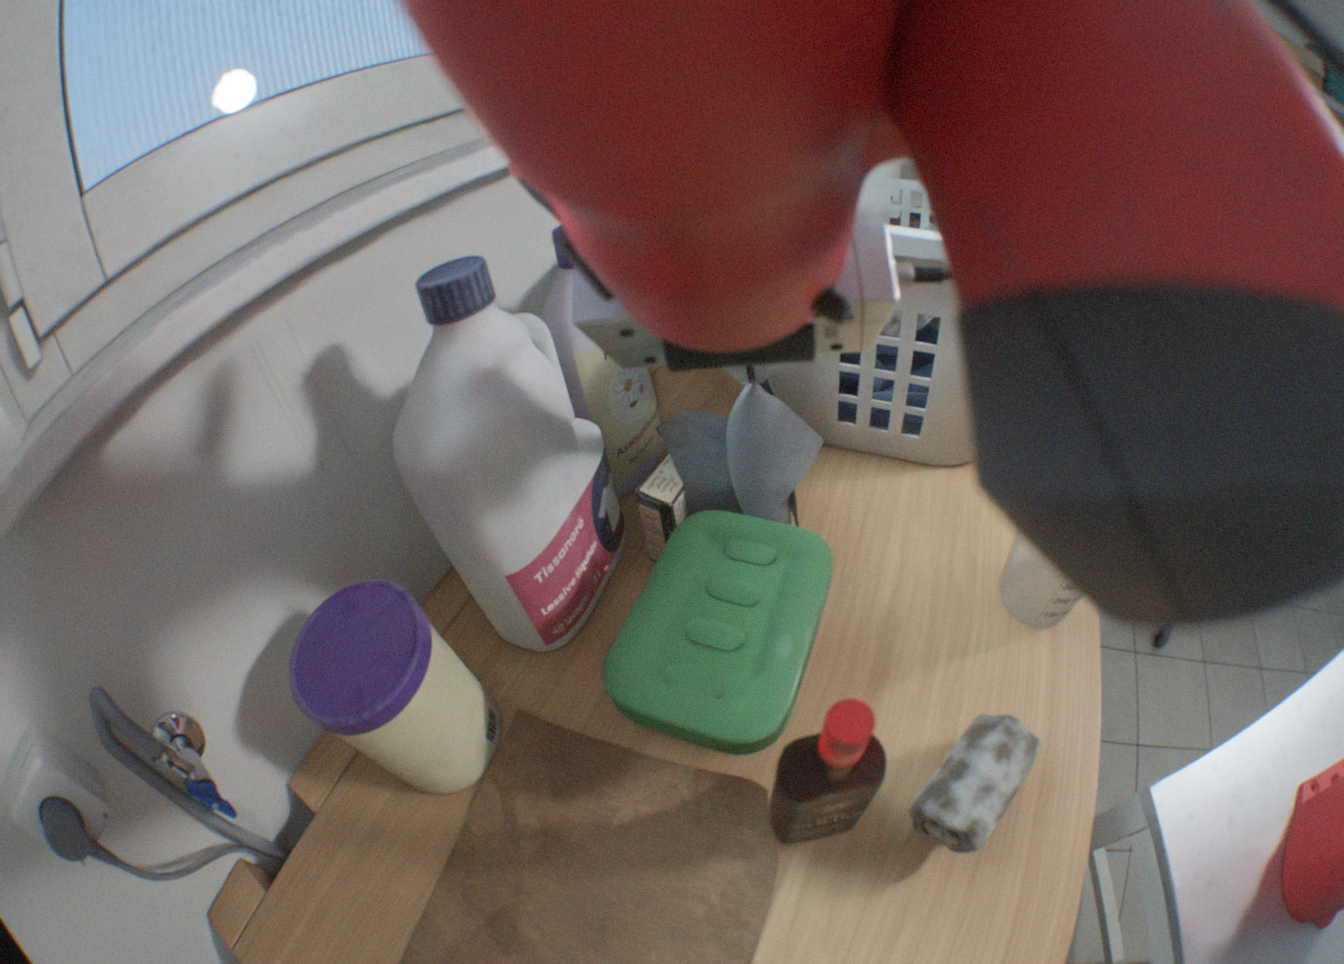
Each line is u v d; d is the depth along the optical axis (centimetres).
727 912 24.9
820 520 49.9
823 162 8.4
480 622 44.0
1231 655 99.1
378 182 33.3
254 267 20.8
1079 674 33.4
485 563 33.3
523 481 32.5
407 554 44.1
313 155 29.8
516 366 31.9
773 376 56.0
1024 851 24.2
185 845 18.8
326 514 35.2
